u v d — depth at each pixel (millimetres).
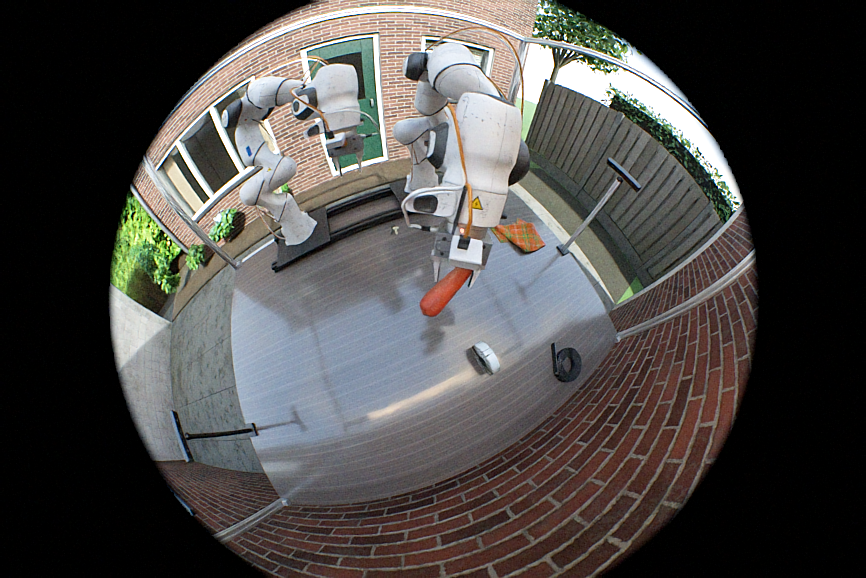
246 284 643
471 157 158
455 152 164
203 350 1090
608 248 2044
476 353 548
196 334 1142
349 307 629
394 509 401
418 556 142
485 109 115
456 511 330
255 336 550
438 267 306
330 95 163
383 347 582
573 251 1895
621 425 291
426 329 613
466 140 146
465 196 189
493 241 780
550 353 592
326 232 711
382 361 563
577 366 546
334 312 618
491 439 472
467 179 176
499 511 268
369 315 622
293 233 633
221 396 946
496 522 226
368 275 683
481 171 167
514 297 675
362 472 402
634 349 596
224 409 894
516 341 608
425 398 525
